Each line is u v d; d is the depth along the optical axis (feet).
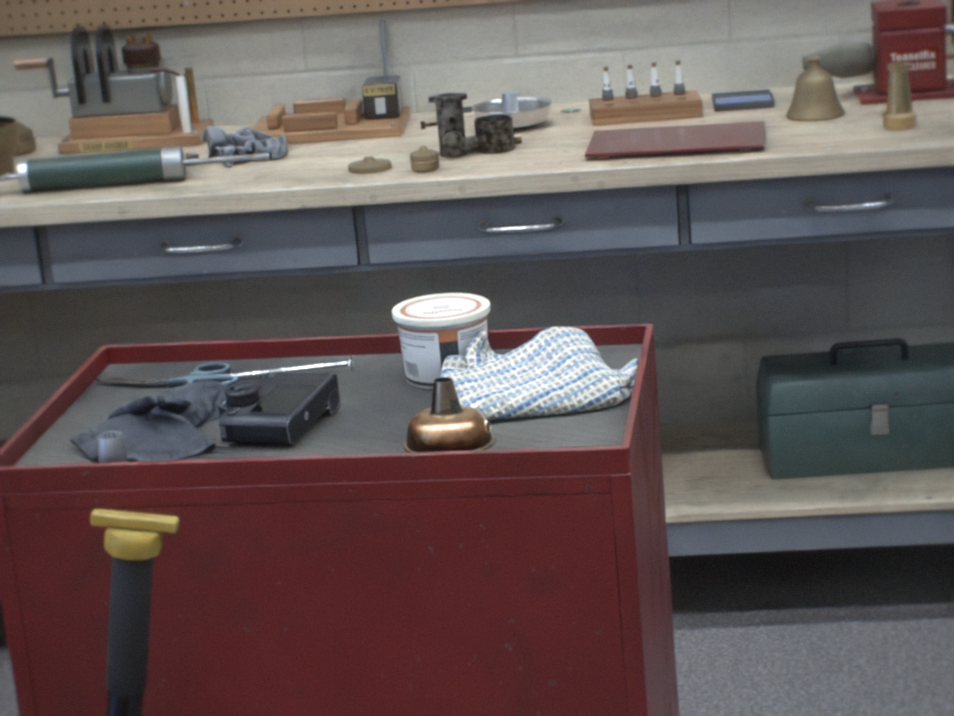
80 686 8.305
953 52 14.206
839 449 13.654
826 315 14.778
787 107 13.683
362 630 8.090
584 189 12.521
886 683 12.739
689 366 14.940
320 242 12.894
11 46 14.539
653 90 13.761
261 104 14.560
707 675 13.006
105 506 8.064
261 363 9.331
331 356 9.348
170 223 12.911
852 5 14.150
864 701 12.545
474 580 7.973
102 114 14.115
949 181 12.577
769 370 13.818
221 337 15.066
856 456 13.667
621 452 7.751
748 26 14.226
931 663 12.942
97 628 8.221
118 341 15.117
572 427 8.233
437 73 14.430
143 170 12.963
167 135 14.045
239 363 9.356
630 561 7.874
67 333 15.120
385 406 8.647
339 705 8.196
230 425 8.269
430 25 14.339
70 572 8.164
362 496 7.926
